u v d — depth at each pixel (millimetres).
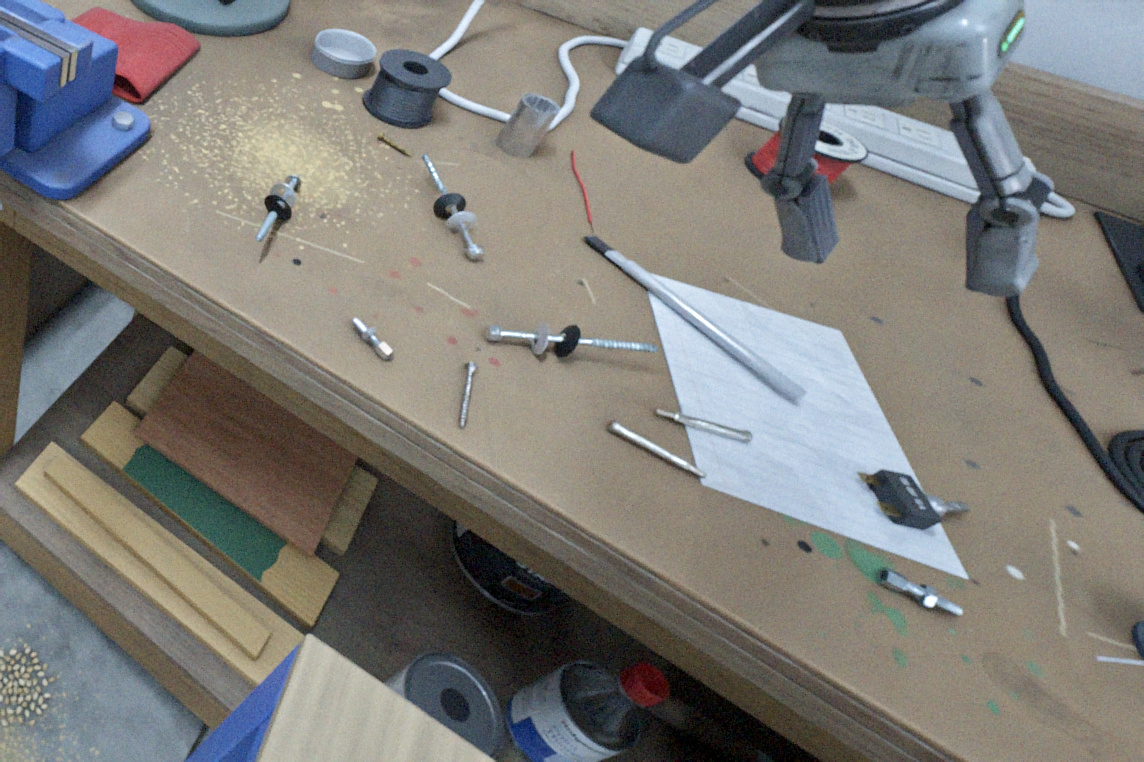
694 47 746
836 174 614
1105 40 627
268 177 589
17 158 558
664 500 407
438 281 518
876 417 460
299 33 769
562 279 530
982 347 514
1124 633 373
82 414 1195
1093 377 501
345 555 1061
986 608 377
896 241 594
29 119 542
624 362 478
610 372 471
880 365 494
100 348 1536
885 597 377
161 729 1052
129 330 1330
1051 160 656
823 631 362
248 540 1047
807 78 249
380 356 465
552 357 476
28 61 459
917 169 651
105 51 577
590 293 522
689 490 413
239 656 936
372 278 515
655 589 383
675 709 924
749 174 647
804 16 223
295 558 1034
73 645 1122
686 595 374
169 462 1126
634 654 994
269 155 609
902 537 401
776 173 289
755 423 450
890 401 472
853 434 449
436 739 348
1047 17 641
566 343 466
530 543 485
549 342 485
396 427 443
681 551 386
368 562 1057
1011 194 238
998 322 534
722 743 901
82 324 1579
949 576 388
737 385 470
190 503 1080
